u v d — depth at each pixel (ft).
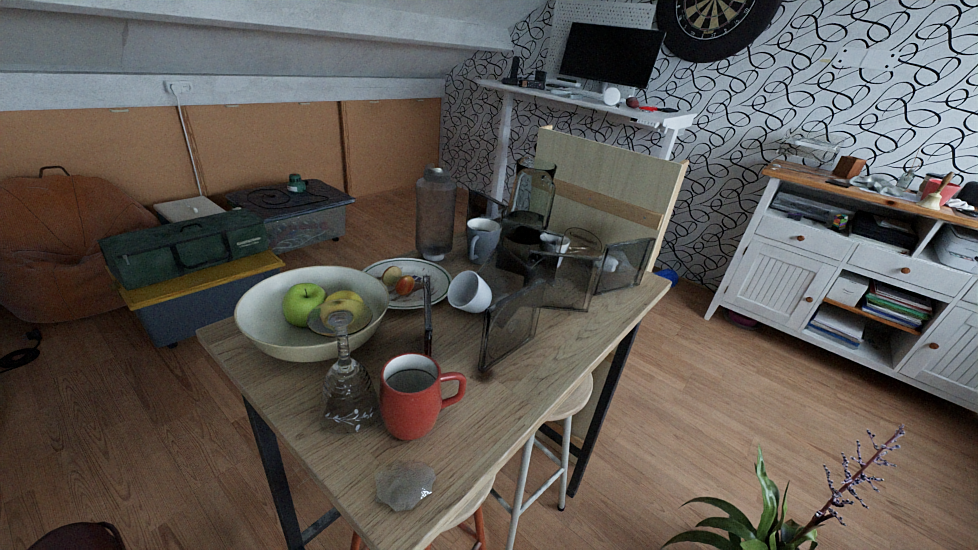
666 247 9.943
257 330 2.110
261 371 1.991
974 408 6.258
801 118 7.512
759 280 7.579
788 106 7.572
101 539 1.550
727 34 7.678
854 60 6.816
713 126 8.448
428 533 1.443
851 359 7.061
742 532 3.578
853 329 7.162
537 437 5.454
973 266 5.801
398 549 1.387
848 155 7.274
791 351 7.826
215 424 5.068
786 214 7.291
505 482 4.850
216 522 4.121
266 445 2.655
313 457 1.638
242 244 6.381
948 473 5.730
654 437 5.679
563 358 2.330
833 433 6.130
